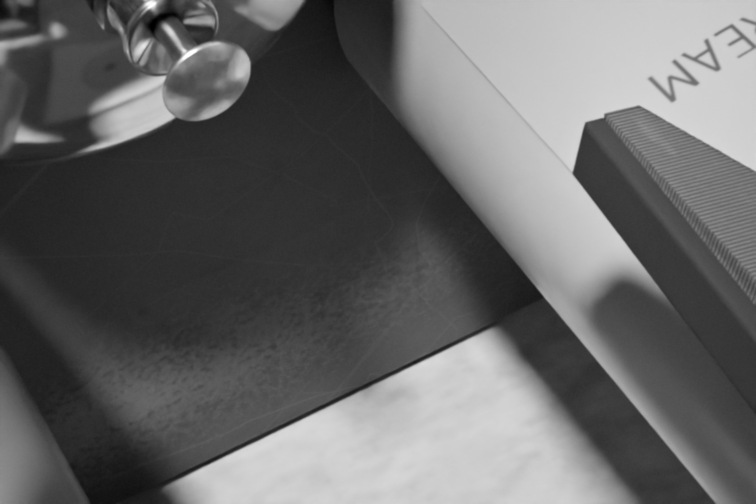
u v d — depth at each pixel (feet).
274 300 0.867
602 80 0.624
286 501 0.931
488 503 0.925
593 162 0.438
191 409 0.894
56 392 0.828
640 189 0.420
